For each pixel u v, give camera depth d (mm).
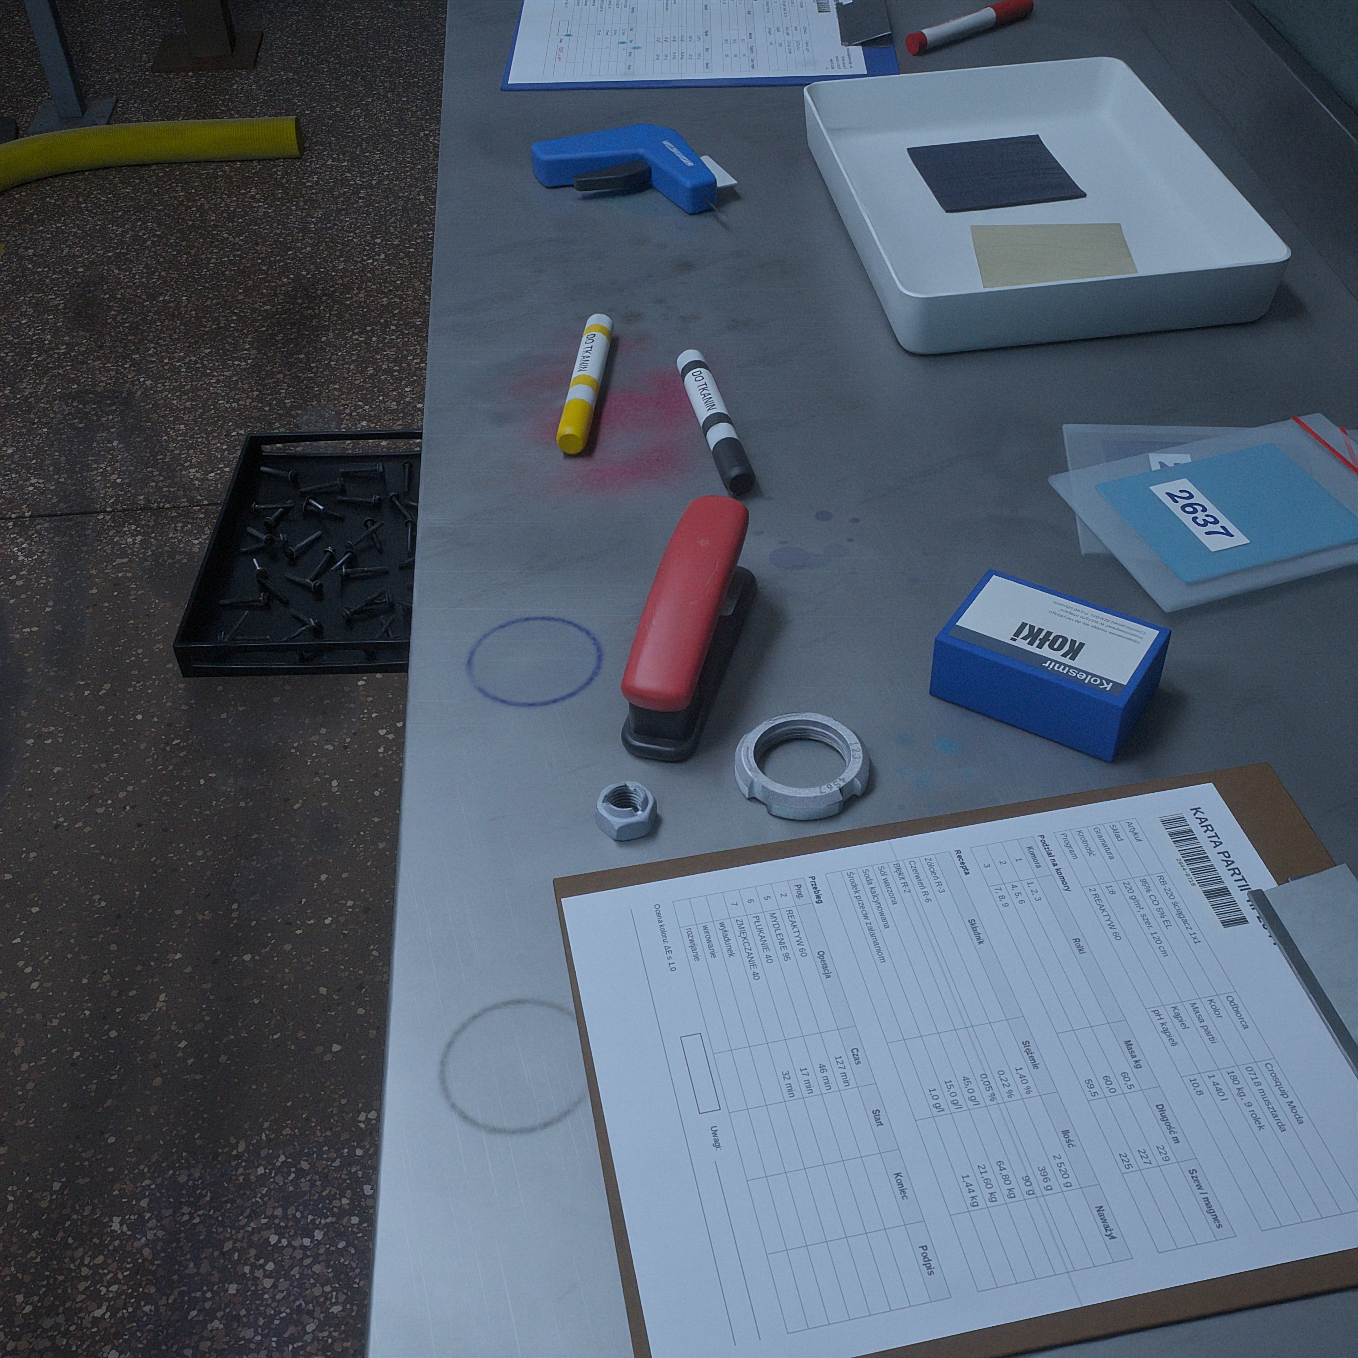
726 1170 567
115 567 2310
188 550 2336
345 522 2359
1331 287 1020
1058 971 627
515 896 667
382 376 2677
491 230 1110
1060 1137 574
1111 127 1193
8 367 2726
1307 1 1085
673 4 1407
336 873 1869
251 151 3270
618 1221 554
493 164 1188
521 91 1285
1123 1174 562
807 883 664
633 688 701
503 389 959
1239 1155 567
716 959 636
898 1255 542
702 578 732
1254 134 1137
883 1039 606
